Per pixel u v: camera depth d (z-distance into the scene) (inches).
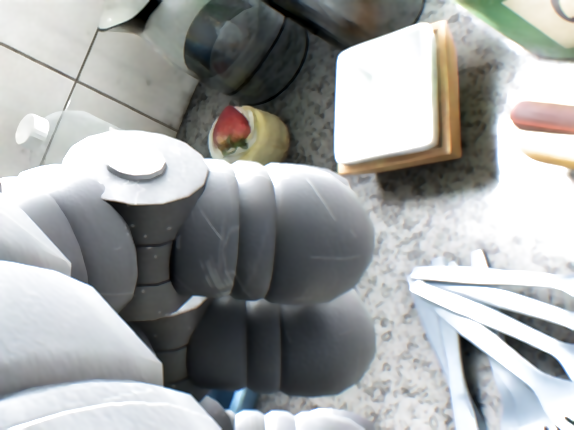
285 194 2.74
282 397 25.46
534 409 18.84
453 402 20.40
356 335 3.11
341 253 2.66
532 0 19.46
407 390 22.02
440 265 22.16
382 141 25.08
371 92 26.15
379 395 22.67
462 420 20.11
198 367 3.23
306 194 2.73
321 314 3.12
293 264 2.68
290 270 2.69
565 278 19.22
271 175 2.87
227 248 2.70
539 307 19.36
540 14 19.93
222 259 2.72
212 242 2.71
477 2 20.19
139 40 34.47
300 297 2.75
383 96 25.76
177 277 2.80
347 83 26.19
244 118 29.32
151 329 3.18
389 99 25.51
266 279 2.73
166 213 2.68
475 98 23.85
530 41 21.55
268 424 3.45
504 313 20.63
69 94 33.26
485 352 19.83
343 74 26.34
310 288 2.71
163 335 3.19
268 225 2.69
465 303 20.79
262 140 29.13
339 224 2.68
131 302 2.86
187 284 2.80
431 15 26.50
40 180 2.80
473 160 23.10
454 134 23.03
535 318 19.94
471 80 24.22
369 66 26.33
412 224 23.96
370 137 25.47
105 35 33.67
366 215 2.78
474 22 24.95
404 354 22.52
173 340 3.20
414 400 21.74
